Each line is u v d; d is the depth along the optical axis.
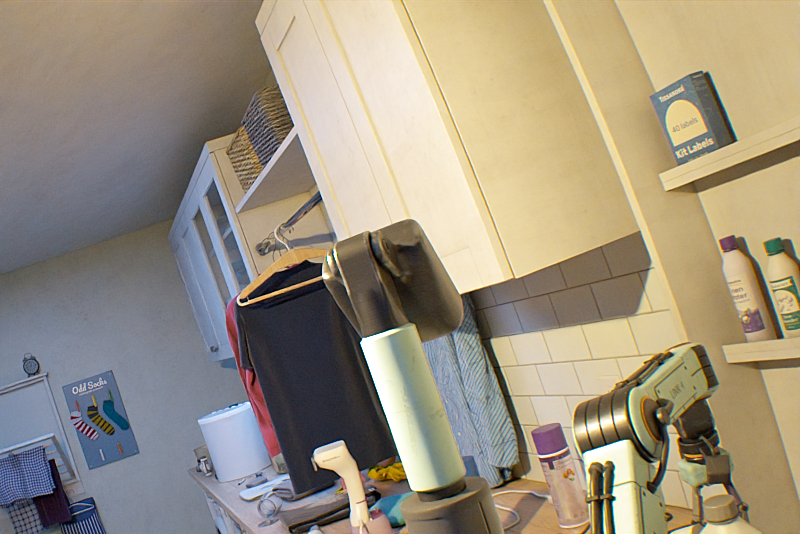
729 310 1.066
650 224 1.077
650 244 1.079
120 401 4.936
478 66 1.213
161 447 4.925
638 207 1.082
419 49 1.212
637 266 1.286
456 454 0.418
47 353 4.969
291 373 2.490
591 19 1.124
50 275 5.048
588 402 0.628
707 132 0.990
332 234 2.817
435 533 0.405
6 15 1.842
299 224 2.831
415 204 1.397
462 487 0.416
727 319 1.064
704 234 1.082
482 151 1.190
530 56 1.224
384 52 1.322
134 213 4.584
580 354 1.534
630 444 0.572
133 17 2.084
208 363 5.030
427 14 1.221
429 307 0.460
